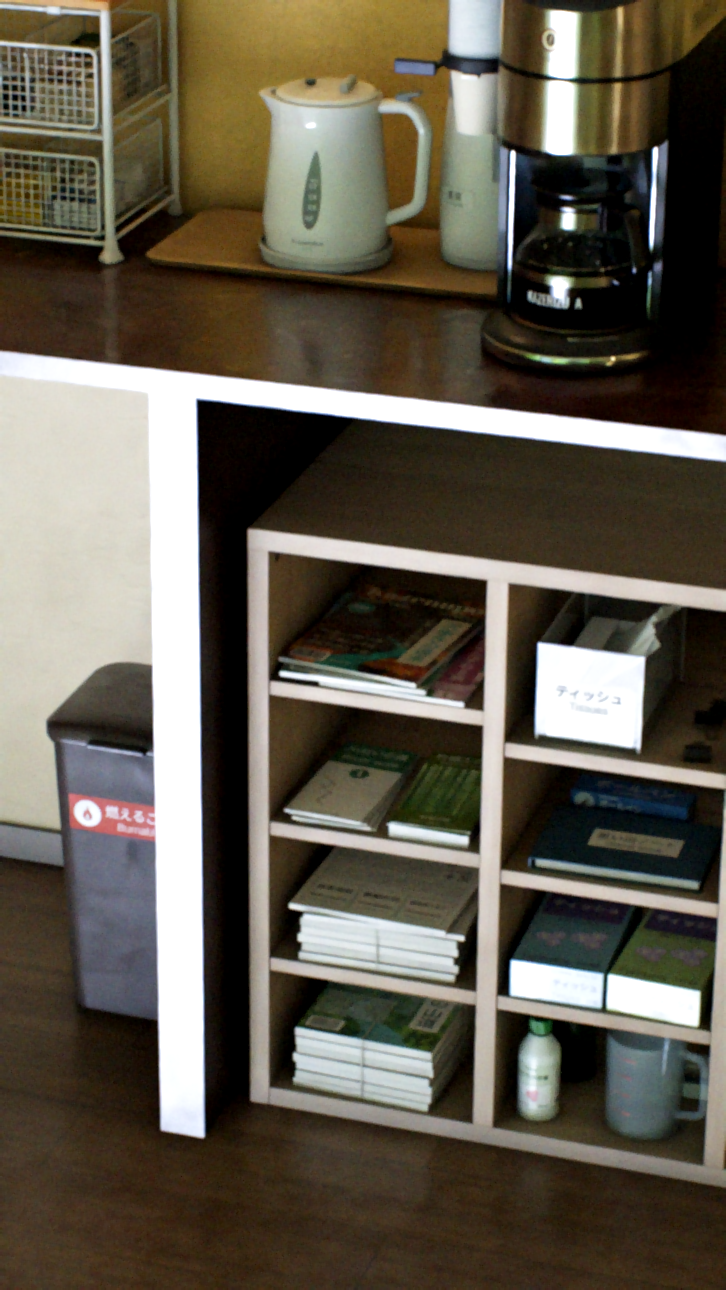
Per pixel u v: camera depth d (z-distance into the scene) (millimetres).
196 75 4251
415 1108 4117
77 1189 3994
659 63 3622
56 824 4756
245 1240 3896
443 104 4159
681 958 3998
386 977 4053
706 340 3832
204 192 4309
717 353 3789
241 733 4034
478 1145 4091
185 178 4310
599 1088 4170
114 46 4059
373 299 3966
